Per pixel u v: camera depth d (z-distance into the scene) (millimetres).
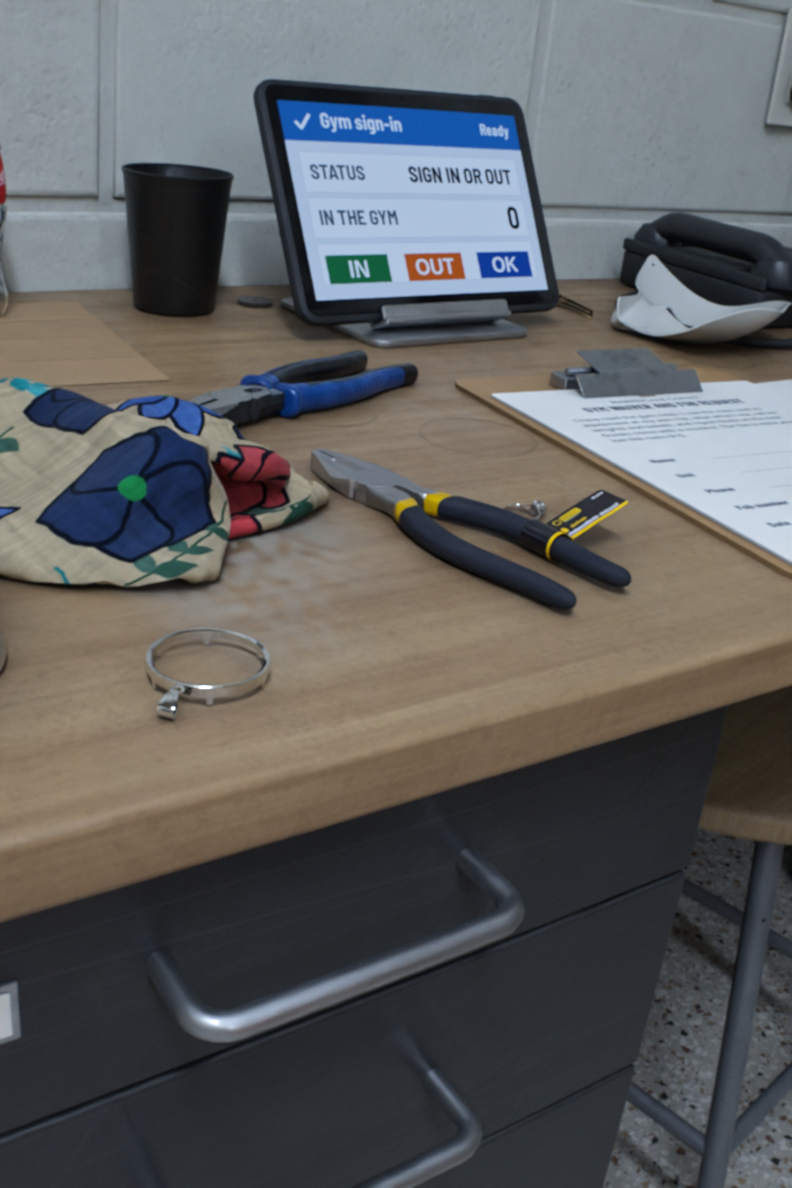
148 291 857
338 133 846
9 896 320
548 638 456
